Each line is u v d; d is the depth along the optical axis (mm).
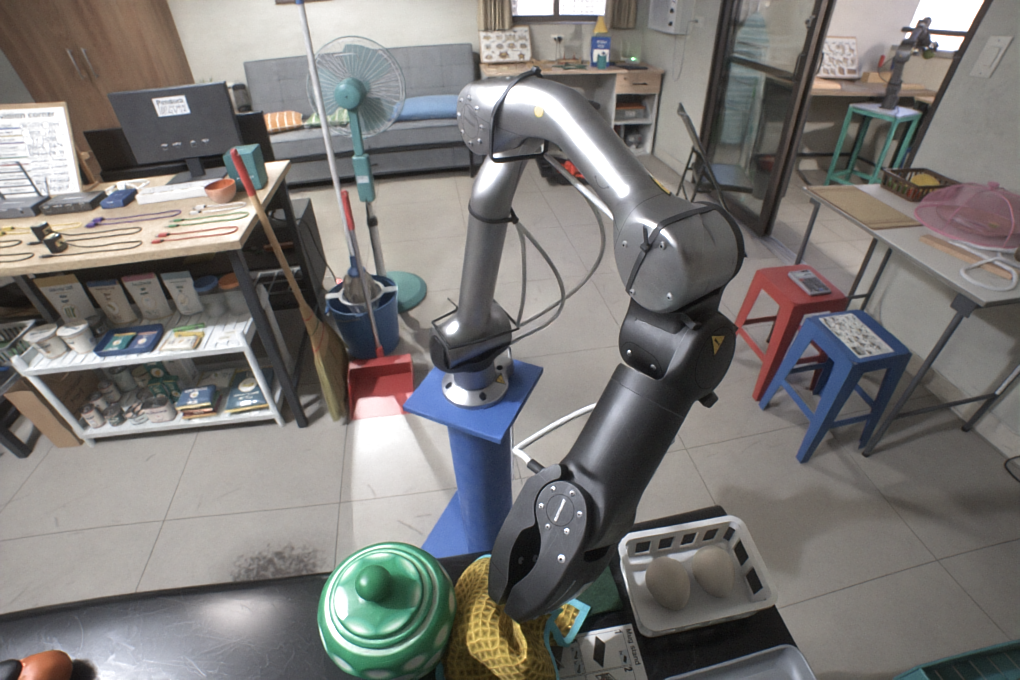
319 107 1534
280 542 1398
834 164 3312
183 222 1376
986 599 1200
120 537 1385
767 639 430
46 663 387
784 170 2723
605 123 355
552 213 3242
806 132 3839
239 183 1532
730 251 315
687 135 3653
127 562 1321
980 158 1570
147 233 1324
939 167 1718
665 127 3989
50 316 1936
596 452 348
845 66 3386
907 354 1386
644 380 342
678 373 328
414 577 380
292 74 3637
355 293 1942
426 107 3496
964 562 1282
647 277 320
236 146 1637
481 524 948
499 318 707
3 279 2701
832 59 3362
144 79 3160
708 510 553
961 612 1176
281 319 2325
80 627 438
